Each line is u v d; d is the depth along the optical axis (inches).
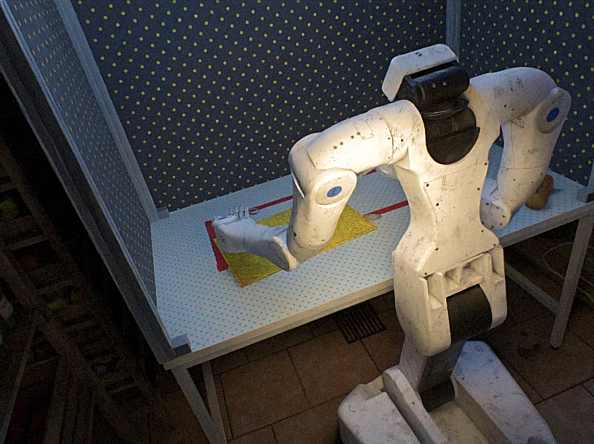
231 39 58.96
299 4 59.49
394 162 31.06
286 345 78.98
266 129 67.02
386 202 59.85
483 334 73.23
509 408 46.79
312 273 50.07
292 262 36.50
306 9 60.11
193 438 66.81
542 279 81.12
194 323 46.65
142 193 64.52
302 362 75.15
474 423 47.49
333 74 66.05
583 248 56.69
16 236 46.99
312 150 28.34
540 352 68.40
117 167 54.70
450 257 33.64
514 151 34.50
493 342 71.54
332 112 69.14
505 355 69.10
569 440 56.71
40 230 47.48
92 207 33.06
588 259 75.70
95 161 43.40
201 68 59.58
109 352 58.11
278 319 44.92
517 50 57.93
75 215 60.74
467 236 33.39
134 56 56.22
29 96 27.84
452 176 30.68
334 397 68.51
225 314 46.96
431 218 32.17
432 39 68.36
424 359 41.62
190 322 46.89
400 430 46.96
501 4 57.97
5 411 35.80
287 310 45.78
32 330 44.40
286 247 36.25
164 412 65.81
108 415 58.76
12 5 32.69
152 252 59.72
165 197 67.27
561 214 51.06
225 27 57.97
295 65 63.52
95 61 55.08
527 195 36.56
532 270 83.52
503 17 58.37
